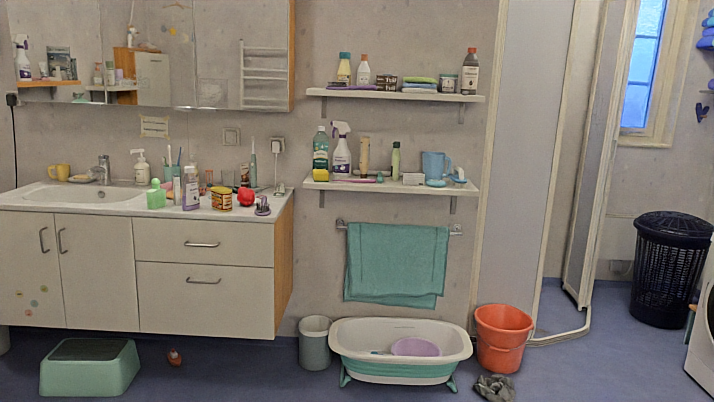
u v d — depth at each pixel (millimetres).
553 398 2303
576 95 3243
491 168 2522
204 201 2140
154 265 2029
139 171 2343
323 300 2574
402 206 2436
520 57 2386
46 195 2279
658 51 3271
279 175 2421
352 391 2295
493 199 2560
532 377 2458
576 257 3260
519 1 2325
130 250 2017
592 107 3127
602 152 2920
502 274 2658
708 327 2338
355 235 2362
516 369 2497
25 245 2029
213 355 2534
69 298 2080
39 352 2499
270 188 2416
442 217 2442
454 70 2270
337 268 2528
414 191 2149
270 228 1972
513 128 2469
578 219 3261
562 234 3475
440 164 2260
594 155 3066
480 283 2676
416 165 2384
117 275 2046
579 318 3090
